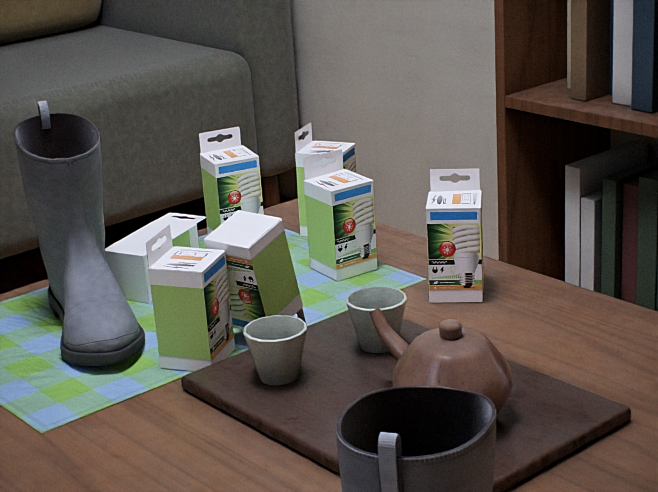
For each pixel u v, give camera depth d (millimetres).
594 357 1368
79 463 1226
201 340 1375
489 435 787
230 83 2739
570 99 2028
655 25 1879
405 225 2789
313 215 1615
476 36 2475
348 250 1604
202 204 3087
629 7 1916
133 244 1596
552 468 1164
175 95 2656
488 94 2493
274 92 2821
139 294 1581
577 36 1985
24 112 2457
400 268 1638
